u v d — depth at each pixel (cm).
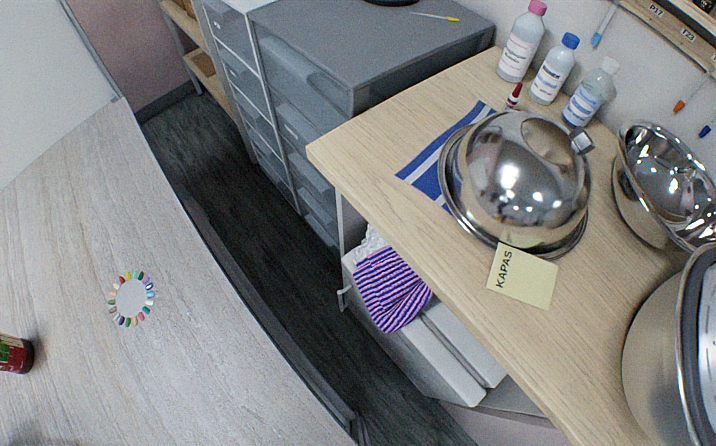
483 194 35.3
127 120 67.1
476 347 63.0
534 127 33.5
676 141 35.5
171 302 47.8
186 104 169.1
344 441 39.3
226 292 48.8
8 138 53.1
